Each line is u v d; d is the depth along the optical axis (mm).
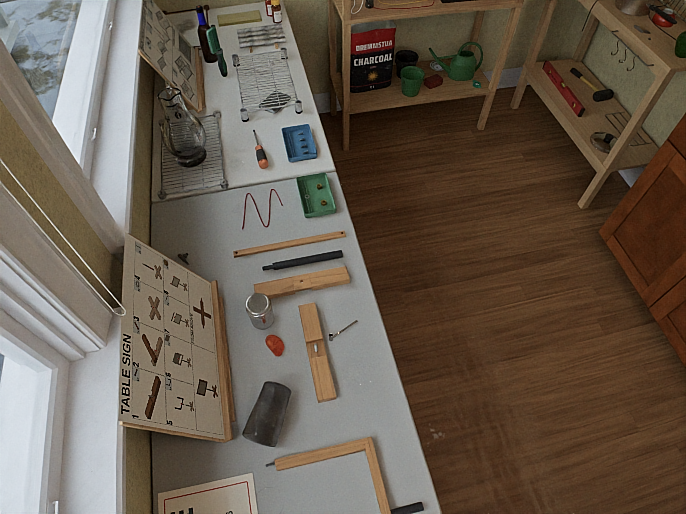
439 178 2495
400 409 1065
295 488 968
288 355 1140
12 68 694
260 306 1113
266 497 957
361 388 1093
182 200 1429
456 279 2130
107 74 1382
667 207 1728
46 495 688
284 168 1507
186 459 999
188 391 962
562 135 2705
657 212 1782
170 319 1010
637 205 1882
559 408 1789
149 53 1465
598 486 1622
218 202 1424
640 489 1612
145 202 1386
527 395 1820
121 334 855
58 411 779
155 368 900
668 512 1565
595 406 1791
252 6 2120
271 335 1165
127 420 780
